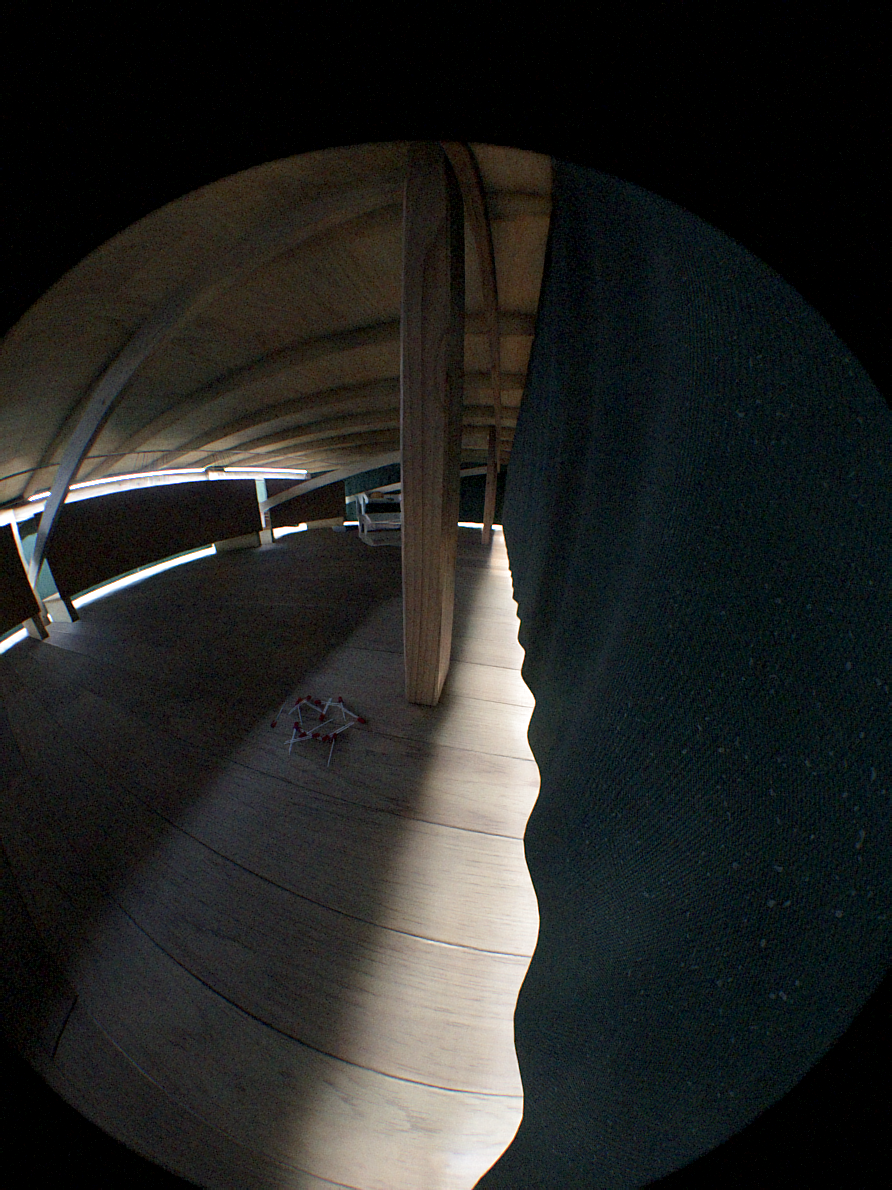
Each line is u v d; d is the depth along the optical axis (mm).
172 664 404
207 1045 67
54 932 74
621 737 78
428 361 134
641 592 70
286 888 159
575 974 61
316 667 393
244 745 265
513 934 138
